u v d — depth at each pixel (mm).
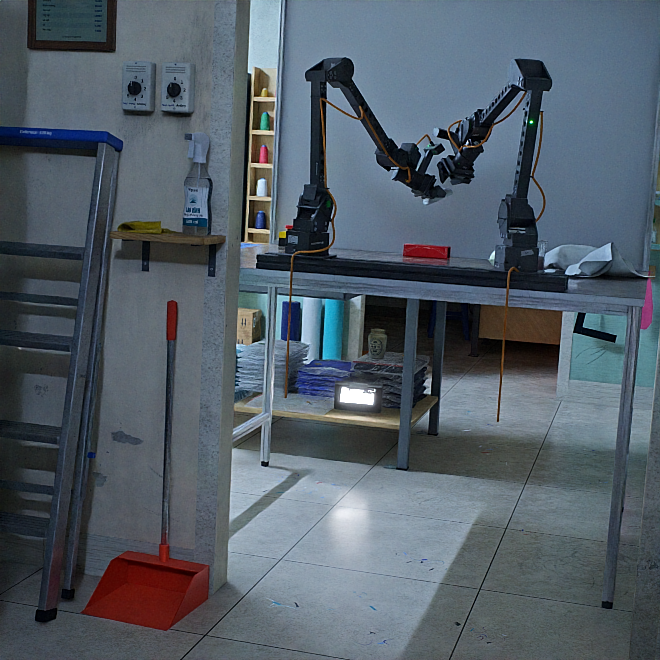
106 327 3100
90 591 3087
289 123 4291
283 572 3308
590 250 3784
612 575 3143
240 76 2955
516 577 3369
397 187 4207
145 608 2983
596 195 4014
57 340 2913
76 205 3079
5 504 3257
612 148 3980
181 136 2972
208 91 2937
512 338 7375
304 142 4284
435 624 2987
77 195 3074
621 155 3974
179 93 2911
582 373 6033
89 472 3170
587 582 3359
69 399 2877
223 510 3126
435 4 4087
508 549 3617
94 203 2914
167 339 2988
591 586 3327
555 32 3984
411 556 3504
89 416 2977
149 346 3072
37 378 3177
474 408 5765
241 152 3012
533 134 3094
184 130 2968
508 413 5688
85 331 2909
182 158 2979
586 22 3952
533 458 4805
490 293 3130
